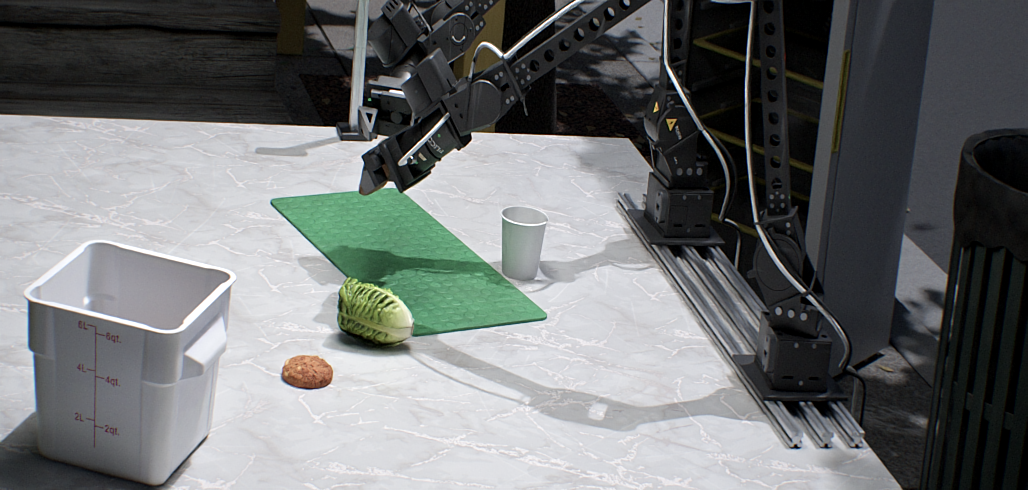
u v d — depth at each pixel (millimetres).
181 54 5285
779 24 3232
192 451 2976
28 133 3985
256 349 3288
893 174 5547
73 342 2836
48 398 2870
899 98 5479
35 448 2929
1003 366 4161
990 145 4371
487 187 4029
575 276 3699
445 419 3157
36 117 4065
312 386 3190
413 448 3064
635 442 3166
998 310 4195
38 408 2881
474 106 3349
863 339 5620
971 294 4205
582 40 3311
